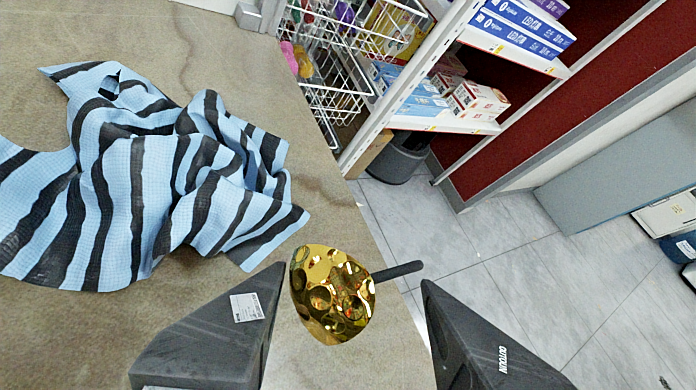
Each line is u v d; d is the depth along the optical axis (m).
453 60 1.497
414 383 0.281
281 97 0.418
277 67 0.452
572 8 1.271
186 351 0.072
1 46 0.272
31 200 0.204
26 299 0.190
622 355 1.799
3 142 0.194
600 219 2.138
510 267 1.755
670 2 1.055
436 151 1.869
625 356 1.808
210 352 0.073
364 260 0.331
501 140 1.547
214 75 0.379
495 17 0.827
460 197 1.765
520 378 0.080
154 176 0.207
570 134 1.311
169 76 0.344
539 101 1.355
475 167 1.673
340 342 0.102
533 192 2.467
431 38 0.778
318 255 0.110
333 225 0.338
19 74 0.265
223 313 0.088
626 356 1.813
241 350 0.075
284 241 0.298
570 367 1.526
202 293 0.238
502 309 1.524
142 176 0.203
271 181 0.279
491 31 0.869
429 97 1.161
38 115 0.254
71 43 0.307
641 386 1.719
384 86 1.077
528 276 1.791
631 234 3.031
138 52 0.342
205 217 0.214
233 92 0.379
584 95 1.262
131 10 0.373
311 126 0.414
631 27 1.103
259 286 0.105
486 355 0.087
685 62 1.038
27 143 0.239
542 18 0.904
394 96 0.947
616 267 2.437
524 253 1.909
